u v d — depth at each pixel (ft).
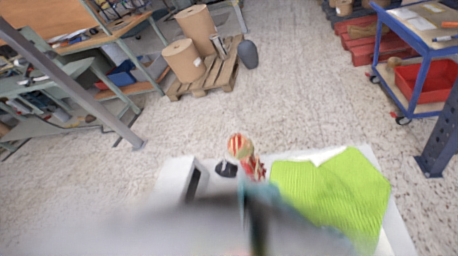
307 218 0.235
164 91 8.108
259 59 8.204
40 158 6.681
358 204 1.382
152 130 6.352
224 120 5.876
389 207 1.338
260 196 0.292
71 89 4.379
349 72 6.151
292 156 1.810
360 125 4.599
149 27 17.683
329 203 1.427
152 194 1.487
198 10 7.791
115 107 6.842
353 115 4.865
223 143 5.203
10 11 5.722
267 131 5.148
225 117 5.967
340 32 7.367
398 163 3.757
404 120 4.195
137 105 7.782
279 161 1.794
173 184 1.508
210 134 5.574
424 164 3.564
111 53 14.299
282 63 7.522
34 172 6.196
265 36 9.857
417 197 3.278
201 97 7.108
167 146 5.629
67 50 6.417
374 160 1.602
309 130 4.845
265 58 8.144
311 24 9.602
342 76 6.088
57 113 6.711
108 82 6.312
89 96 4.716
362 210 1.315
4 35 3.540
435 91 3.696
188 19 7.613
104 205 4.646
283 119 5.330
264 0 15.105
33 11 5.697
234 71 7.820
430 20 3.638
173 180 1.536
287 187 1.598
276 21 11.072
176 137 5.824
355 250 0.174
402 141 4.064
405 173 3.597
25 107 5.531
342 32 7.334
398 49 5.811
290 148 4.589
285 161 1.779
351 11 8.324
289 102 5.781
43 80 5.264
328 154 1.738
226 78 6.852
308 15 10.585
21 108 5.449
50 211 4.896
